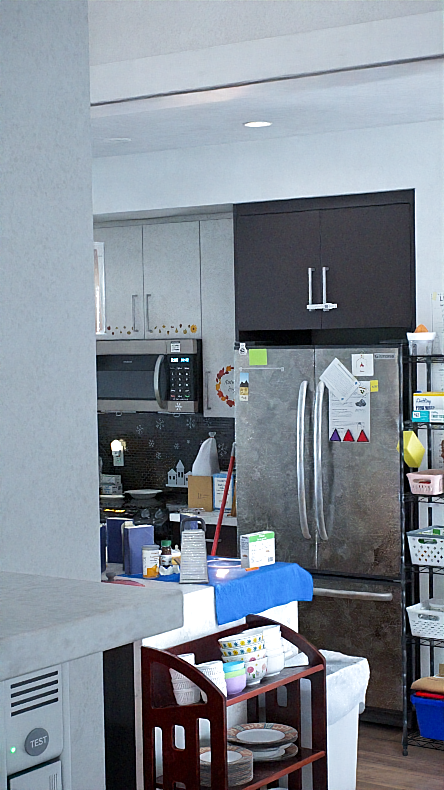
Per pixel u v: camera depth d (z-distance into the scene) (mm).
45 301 990
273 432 6750
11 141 961
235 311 6932
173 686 4719
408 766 5983
